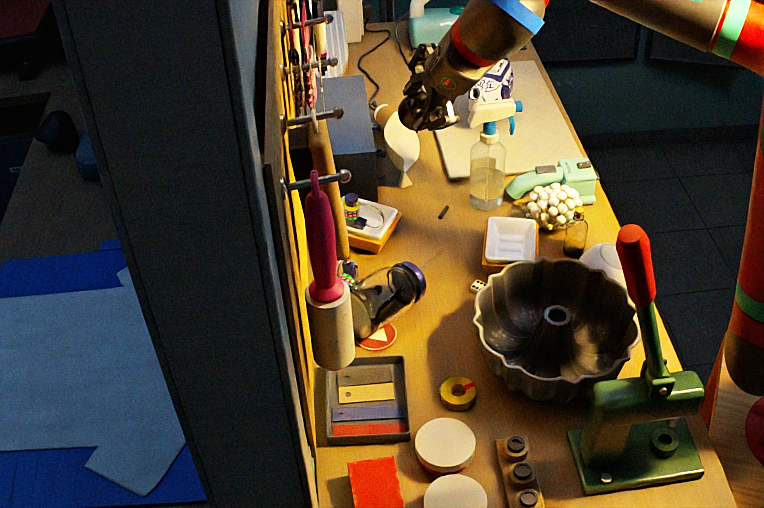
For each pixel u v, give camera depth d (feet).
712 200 9.877
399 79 6.613
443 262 5.051
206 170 2.085
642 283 3.079
